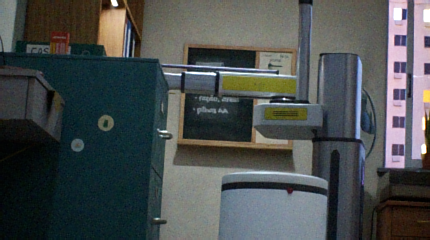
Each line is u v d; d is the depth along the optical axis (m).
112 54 4.492
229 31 5.212
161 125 3.492
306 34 3.916
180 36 5.217
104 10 4.532
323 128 3.907
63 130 3.230
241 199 2.647
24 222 3.179
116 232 3.162
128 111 3.234
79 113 3.239
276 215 2.605
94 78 3.259
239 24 5.217
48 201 3.189
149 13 5.247
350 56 3.937
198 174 5.078
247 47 5.175
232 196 2.673
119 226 3.165
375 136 4.901
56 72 3.268
